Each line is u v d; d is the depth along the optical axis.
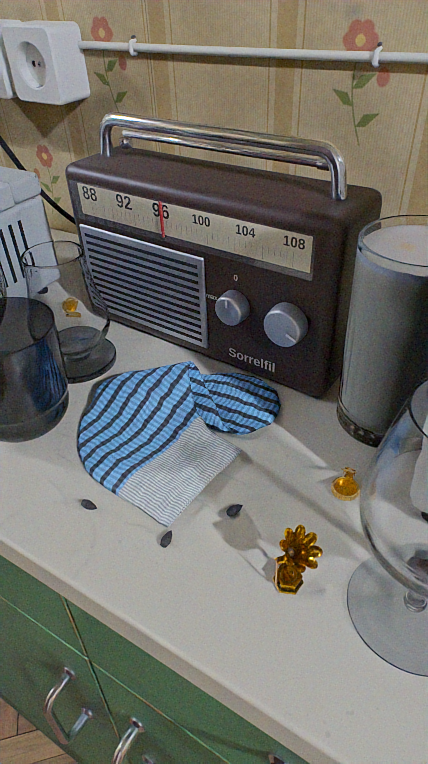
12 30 0.530
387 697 0.254
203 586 0.301
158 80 0.521
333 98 0.444
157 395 0.403
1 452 0.391
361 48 0.414
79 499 0.354
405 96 0.416
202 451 0.374
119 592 0.301
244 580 0.303
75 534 0.332
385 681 0.259
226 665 0.268
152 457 0.374
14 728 0.965
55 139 0.636
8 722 0.973
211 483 0.360
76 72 0.549
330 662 0.267
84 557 0.319
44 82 0.559
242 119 0.497
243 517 0.338
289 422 0.405
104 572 0.311
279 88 0.463
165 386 0.403
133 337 0.506
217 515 0.340
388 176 0.455
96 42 0.529
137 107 0.551
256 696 0.256
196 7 0.464
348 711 0.250
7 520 0.343
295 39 0.435
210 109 0.508
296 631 0.280
